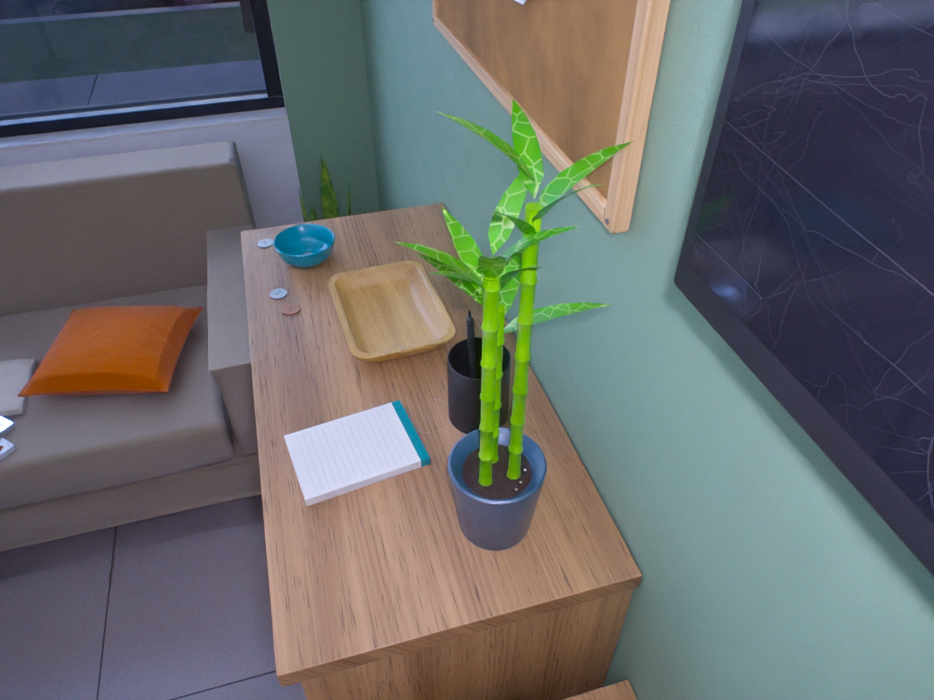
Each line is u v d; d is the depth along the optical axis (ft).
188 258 6.373
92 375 5.155
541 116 2.323
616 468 2.380
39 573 5.805
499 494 2.200
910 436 0.838
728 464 1.691
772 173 0.987
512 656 2.474
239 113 6.473
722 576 1.820
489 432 2.052
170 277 6.445
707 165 1.137
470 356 2.730
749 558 1.678
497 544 2.331
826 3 0.839
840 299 0.906
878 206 0.820
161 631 5.421
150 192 5.889
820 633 1.467
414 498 2.544
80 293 6.284
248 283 3.574
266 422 2.834
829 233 0.903
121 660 5.248
